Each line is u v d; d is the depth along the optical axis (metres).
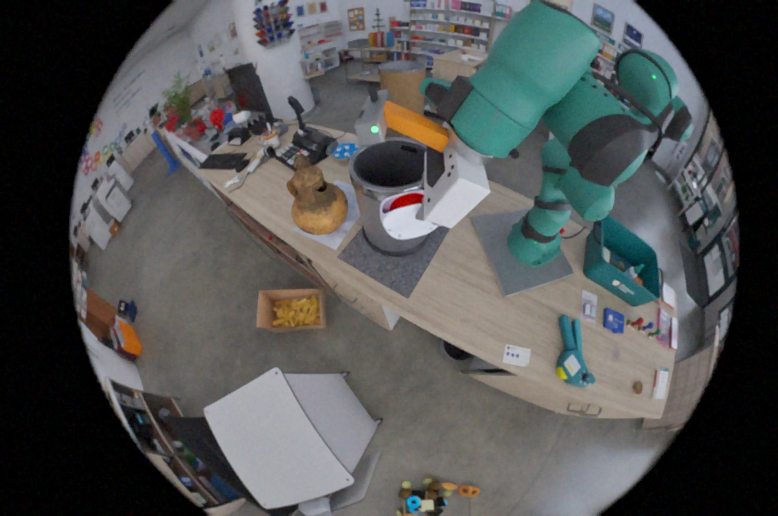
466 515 0.693
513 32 0.120
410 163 0.643
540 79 0.133
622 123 0.124
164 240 1.918
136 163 3.306
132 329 1.183
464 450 1.019
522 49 0.123
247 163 1.027
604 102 0.134
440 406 1.200
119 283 1.497
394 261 0.710
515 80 0.146
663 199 2.370
